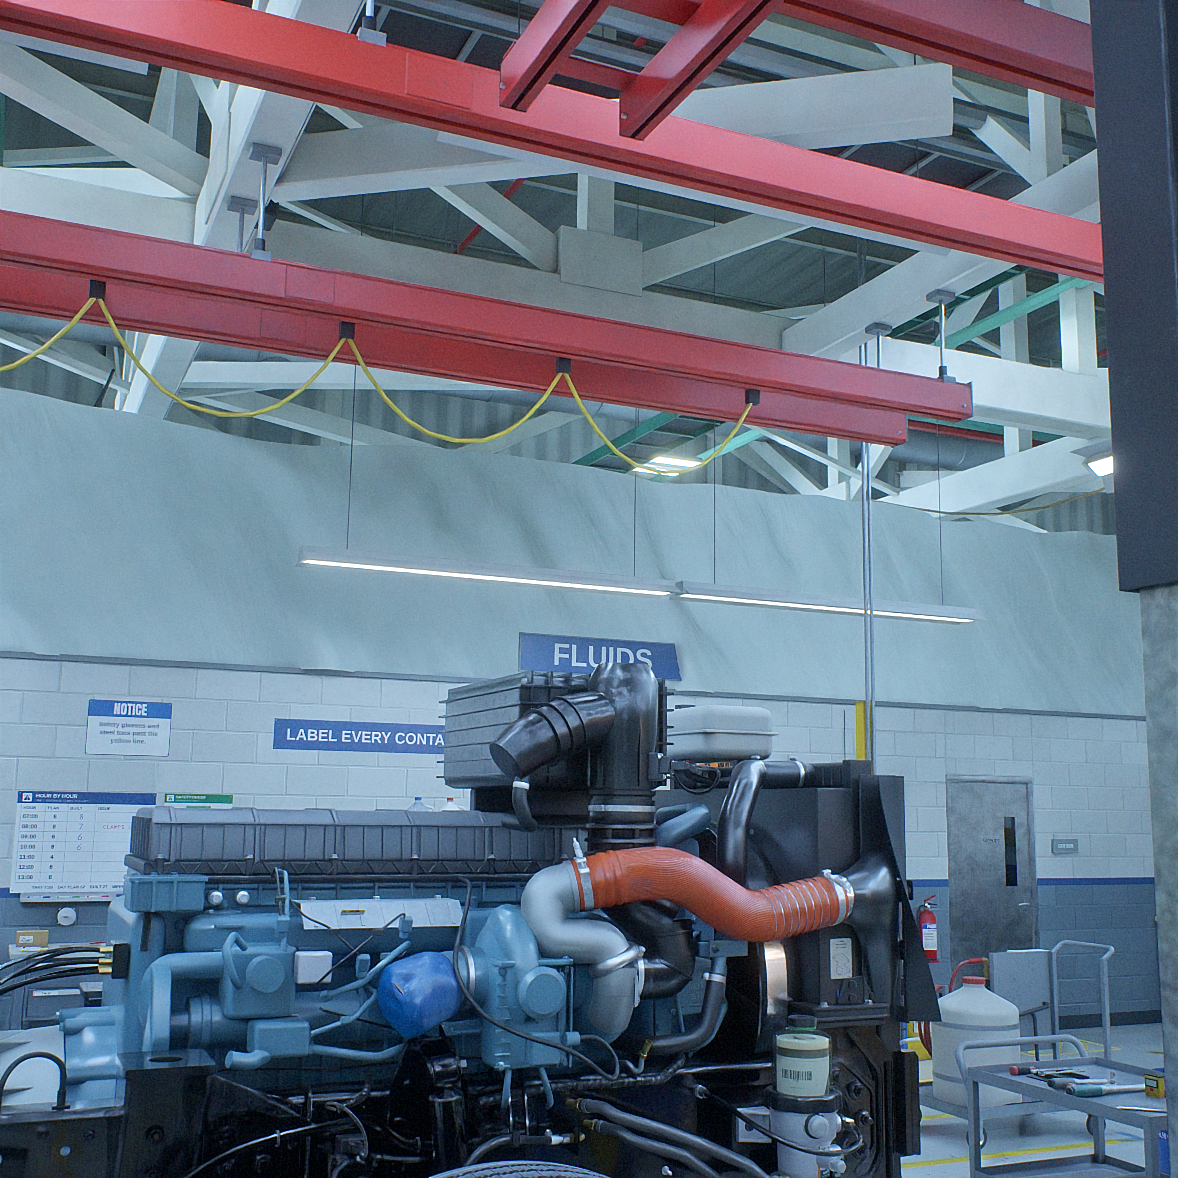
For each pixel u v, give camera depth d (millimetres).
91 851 8072
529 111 3972
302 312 5467
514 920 2746
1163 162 1559
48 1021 7857
